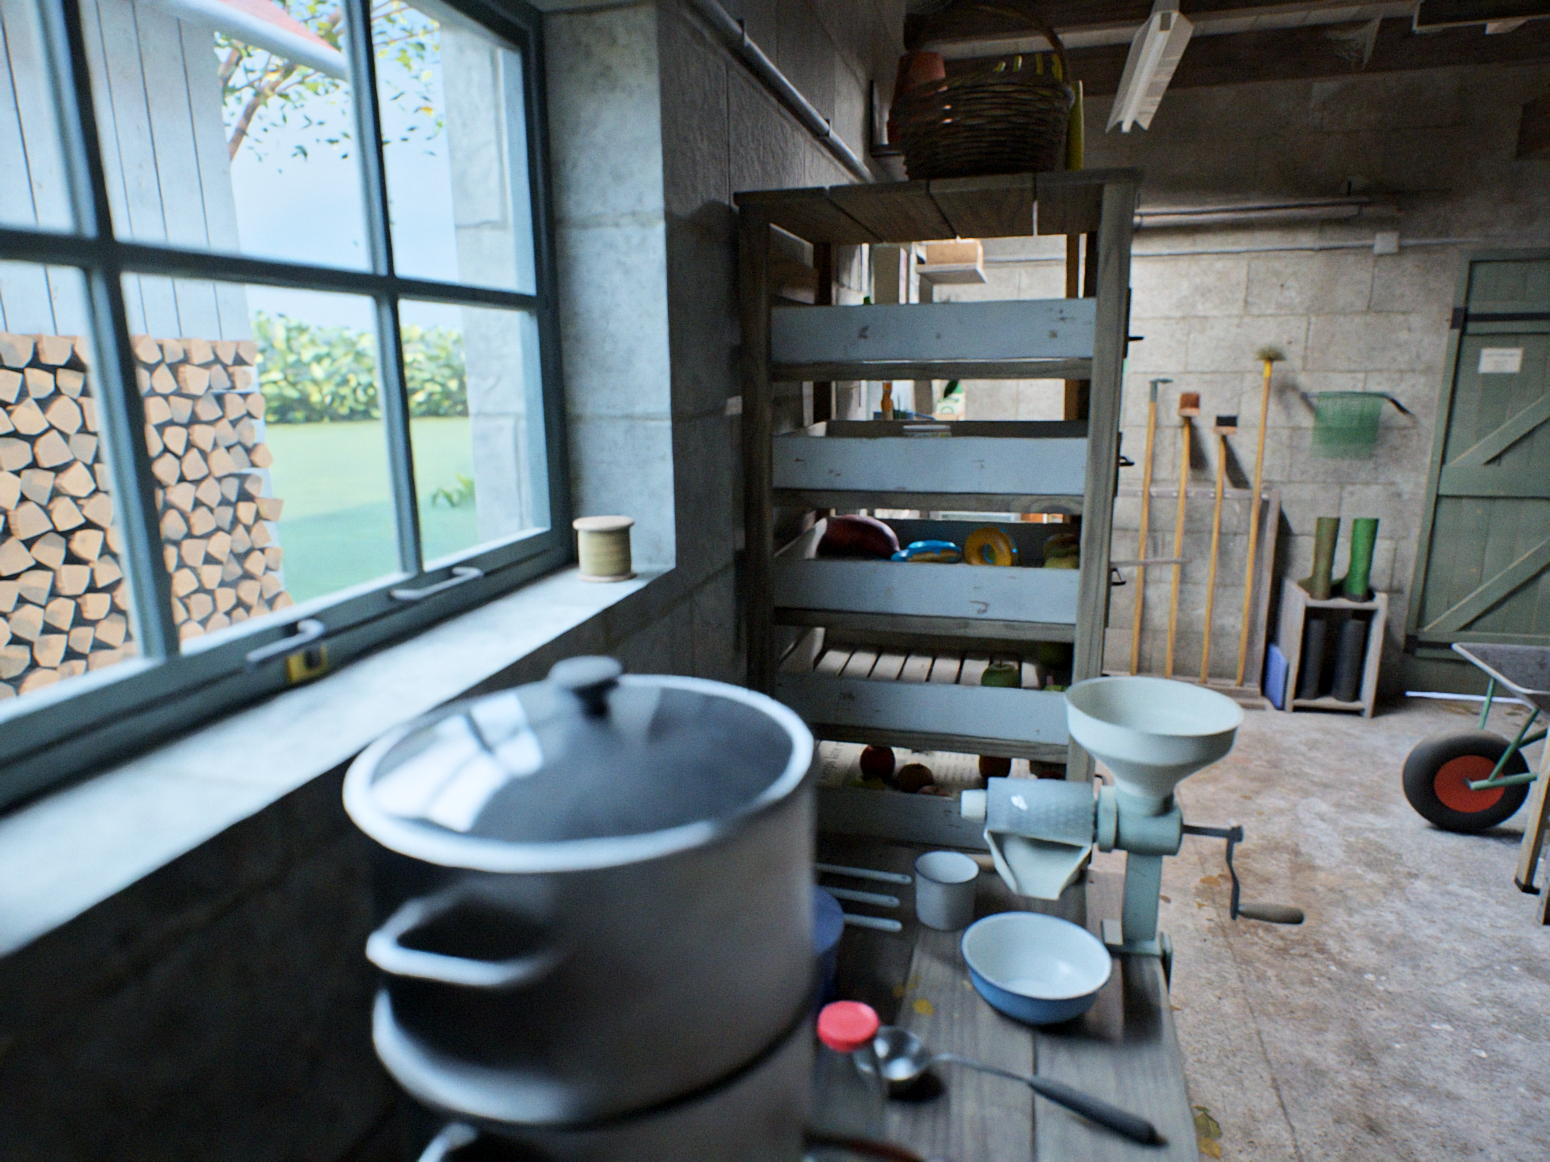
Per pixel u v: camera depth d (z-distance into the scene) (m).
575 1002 0.455
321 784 0.667
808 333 1.498
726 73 1.423
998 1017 1.156
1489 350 4.162
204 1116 0.583
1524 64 3.392
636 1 1.164
